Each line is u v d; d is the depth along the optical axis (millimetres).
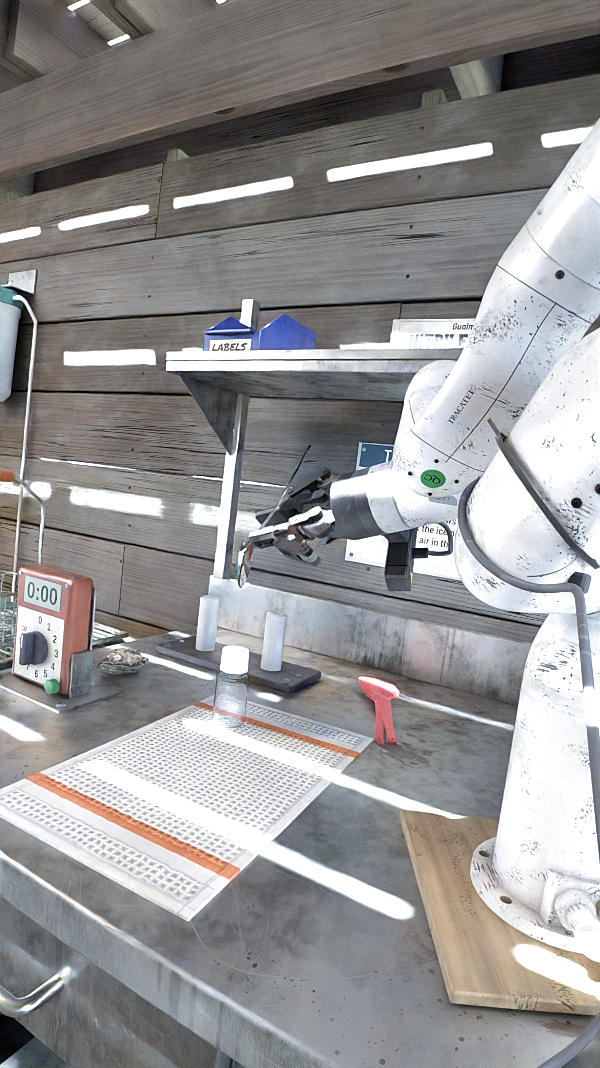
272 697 821
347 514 621
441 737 746
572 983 351
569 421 313
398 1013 329
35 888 406
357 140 1127
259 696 819
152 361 1390
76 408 1521
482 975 352
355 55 1088
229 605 1162
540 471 330
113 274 1451
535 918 394
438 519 591
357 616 1028
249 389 1057
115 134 1396
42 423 1587
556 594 355
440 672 958
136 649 967
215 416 1076
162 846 456
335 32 1107
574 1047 309
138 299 1411
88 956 380
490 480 375
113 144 1424
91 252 1489
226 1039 325
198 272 1321
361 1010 329
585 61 1133
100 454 1479
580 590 337
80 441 1514
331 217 1157
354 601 1144
